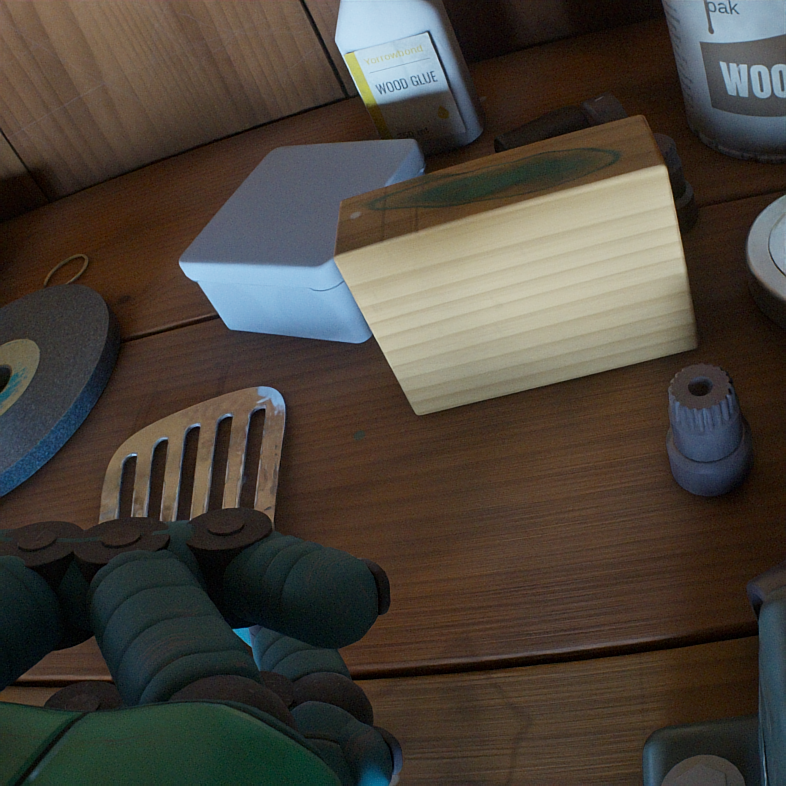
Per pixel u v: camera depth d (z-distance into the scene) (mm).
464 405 359
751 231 337
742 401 307
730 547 270
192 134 640
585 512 302
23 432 445
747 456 276
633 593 274
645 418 319
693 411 262
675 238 293
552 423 335
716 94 381
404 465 349
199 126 634
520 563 298
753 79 359
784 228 330
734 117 383
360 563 138
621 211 286
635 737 240
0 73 604
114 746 85
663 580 272
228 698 102
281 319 424
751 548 267
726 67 364
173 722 88
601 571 284
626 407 326
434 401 356
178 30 574
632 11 534
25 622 129
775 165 387
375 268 307
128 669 113
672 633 259
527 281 310
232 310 440
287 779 88
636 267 303
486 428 346
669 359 334
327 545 336
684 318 319
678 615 262
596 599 277
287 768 89
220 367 439
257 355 434
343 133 565
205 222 552
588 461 316
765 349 318
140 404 444
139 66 597
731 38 350
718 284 350
